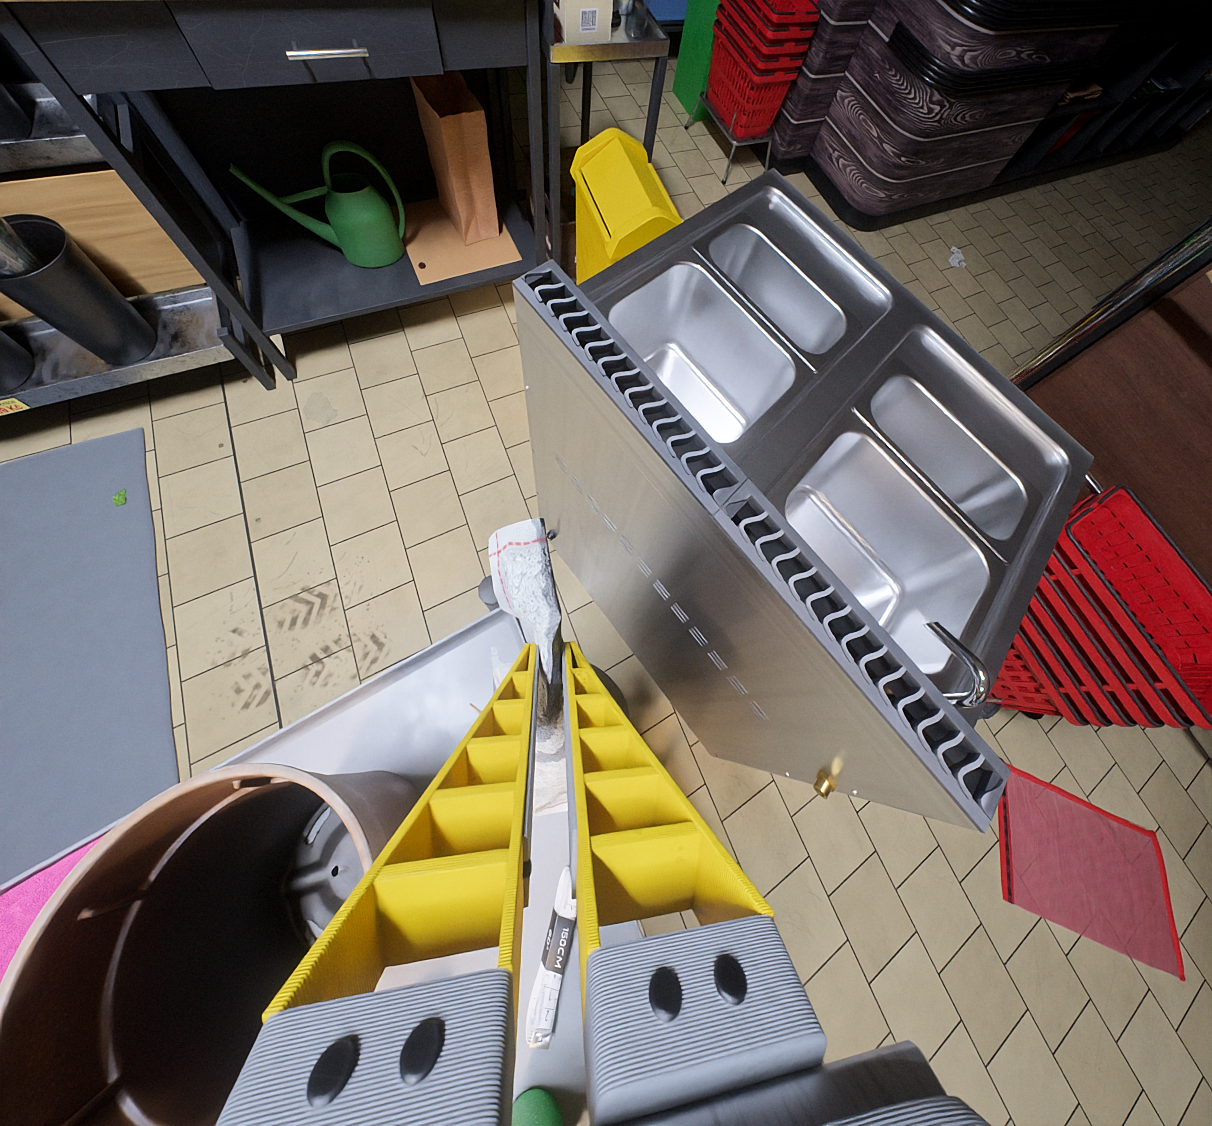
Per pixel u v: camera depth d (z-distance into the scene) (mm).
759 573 440
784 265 741
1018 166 2649
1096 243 2689
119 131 1134
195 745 1031
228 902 262
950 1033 1086
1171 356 1052
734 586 497
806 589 498
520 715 103
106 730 1008
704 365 788
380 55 909
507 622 402
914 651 577
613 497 642
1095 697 961
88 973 192
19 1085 166
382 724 356
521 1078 296
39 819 936
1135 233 2828
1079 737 1444
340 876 311
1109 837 1335
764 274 777
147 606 1109
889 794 478
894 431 744
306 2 806
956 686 503
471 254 1506
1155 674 865
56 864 283
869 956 1115
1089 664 965
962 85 1762
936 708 419
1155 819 1386
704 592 572
